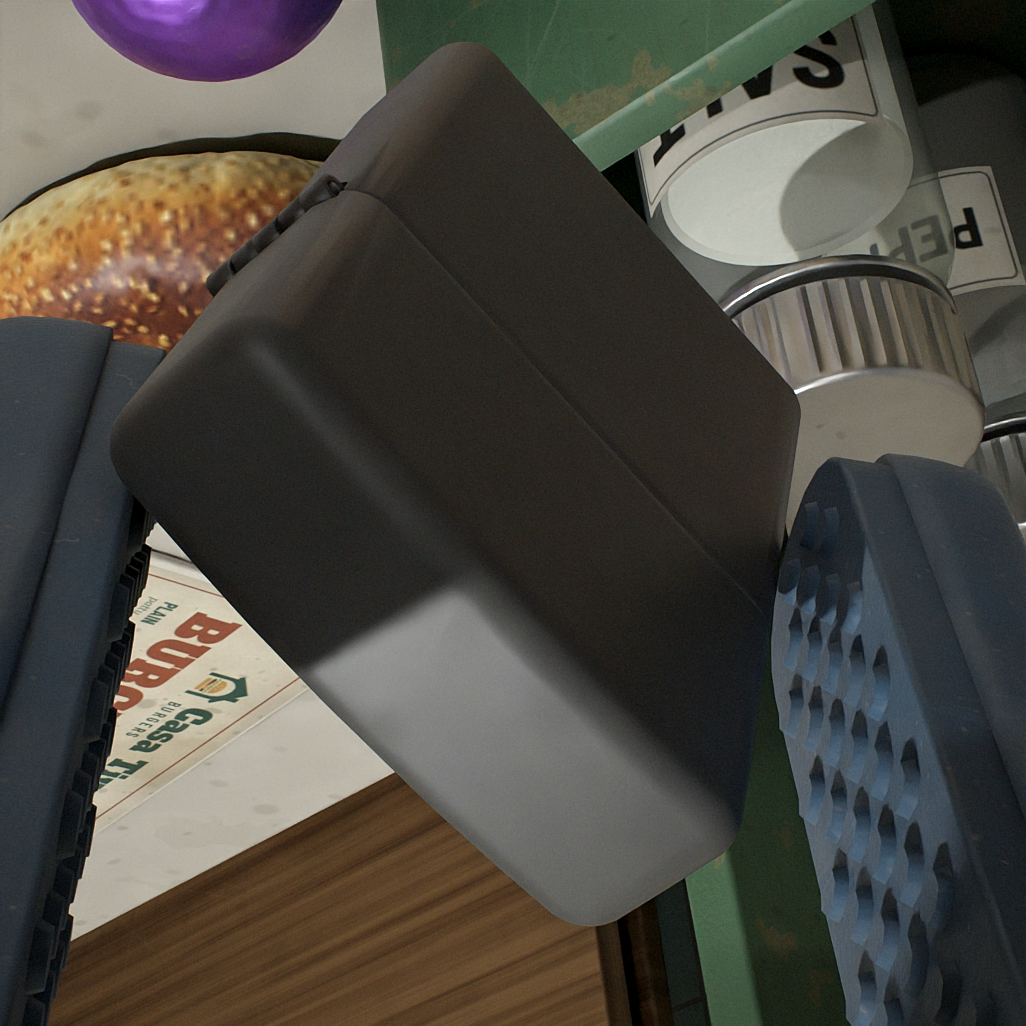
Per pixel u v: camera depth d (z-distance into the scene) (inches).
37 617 4.02
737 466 5.63
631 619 4.62
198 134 14.70
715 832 4.50
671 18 11.52
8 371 4.76
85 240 14.44
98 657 4.06
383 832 50.98
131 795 22.88
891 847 4.38
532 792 4.48
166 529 4.38
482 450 4.54
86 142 14.64
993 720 4.32
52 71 14.05
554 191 5.77
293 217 4.91
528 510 4.55
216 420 4.25
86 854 4.32
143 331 14.78
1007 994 3.69
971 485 5.20
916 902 4.21
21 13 13.60
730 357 6.08
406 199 4.99
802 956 11.90
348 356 4.33
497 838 4.55
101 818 23.27
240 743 22.40
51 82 14.13
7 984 3.21
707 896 11.74
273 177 14.51
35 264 14.59
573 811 4.49
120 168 14.64
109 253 14.40
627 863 4.55
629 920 49.07
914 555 4.88
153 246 14.36
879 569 4.80
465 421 4.56
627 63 11.62
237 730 21.90
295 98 14.51
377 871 50.70
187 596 19.58
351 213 4.77
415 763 4.48
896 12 14.02
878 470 5.22
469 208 5.25
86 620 4.04
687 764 4.46
